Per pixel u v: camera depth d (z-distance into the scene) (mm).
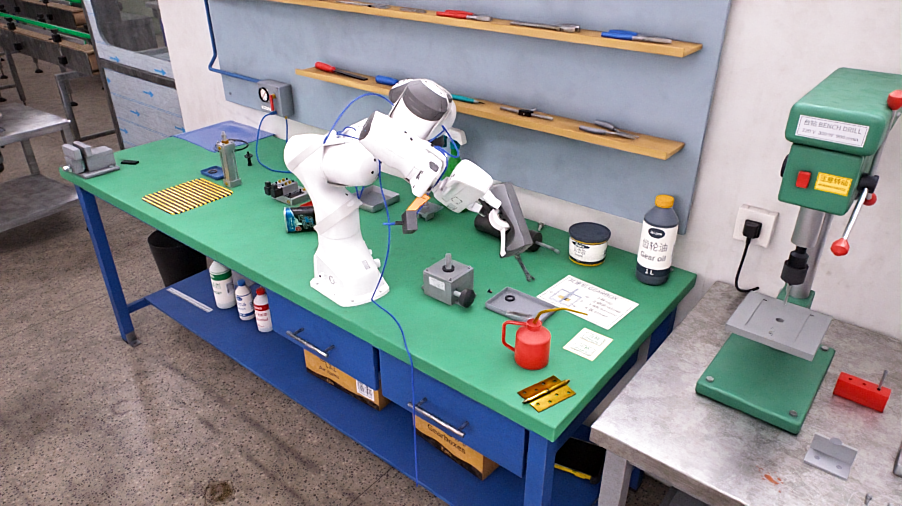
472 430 1478
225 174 2342
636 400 1301
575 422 1542
